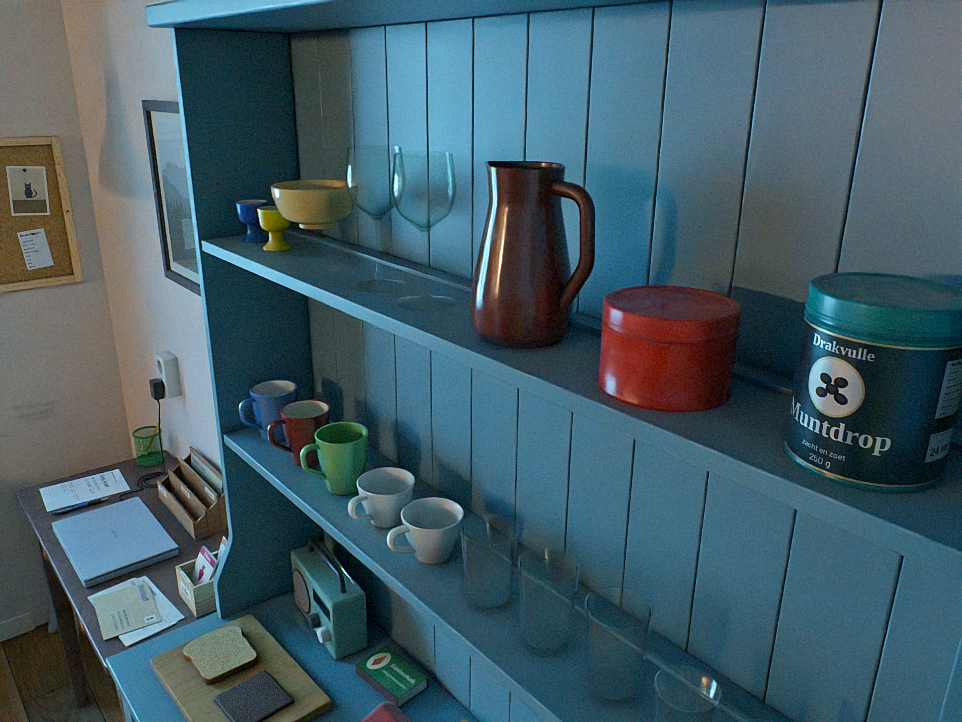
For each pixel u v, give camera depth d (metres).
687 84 0.705
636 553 0.883
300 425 1.211
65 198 2.438
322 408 1.274
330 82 1.183
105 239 2.484
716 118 0.690
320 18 0.950
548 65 0.831
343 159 1.201
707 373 0.603
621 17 0.746
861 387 0.477
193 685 1.284
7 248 2.381
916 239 0.582
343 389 1.364
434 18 0.936
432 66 0.984
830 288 0.503
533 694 0.792
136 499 2.088
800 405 0.519
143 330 2.362
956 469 0.523
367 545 1.043
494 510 1.084
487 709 1.212
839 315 0.478
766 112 0.653
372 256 1.114
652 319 0.591
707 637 0.827
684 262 0.749
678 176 0.734
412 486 1.071
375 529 1.080
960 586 0.611
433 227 1.055
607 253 0.823
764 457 0.538
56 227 2.452
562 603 0.930
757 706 0.779
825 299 0.487
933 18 0.543
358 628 1.370
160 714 1.248
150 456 2.376
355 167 1.181
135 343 2.466
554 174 0.710
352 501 1.040
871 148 0.593
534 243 0.719
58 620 2.285
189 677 1.301
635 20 0.734
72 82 2.385
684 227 0.740
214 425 2.025
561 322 0.748
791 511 0.715
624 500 0.880
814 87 0.617
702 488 0.790
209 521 1.962
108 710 2.396
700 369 0.599
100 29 2.070
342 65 1.147
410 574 0.982
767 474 0.517
